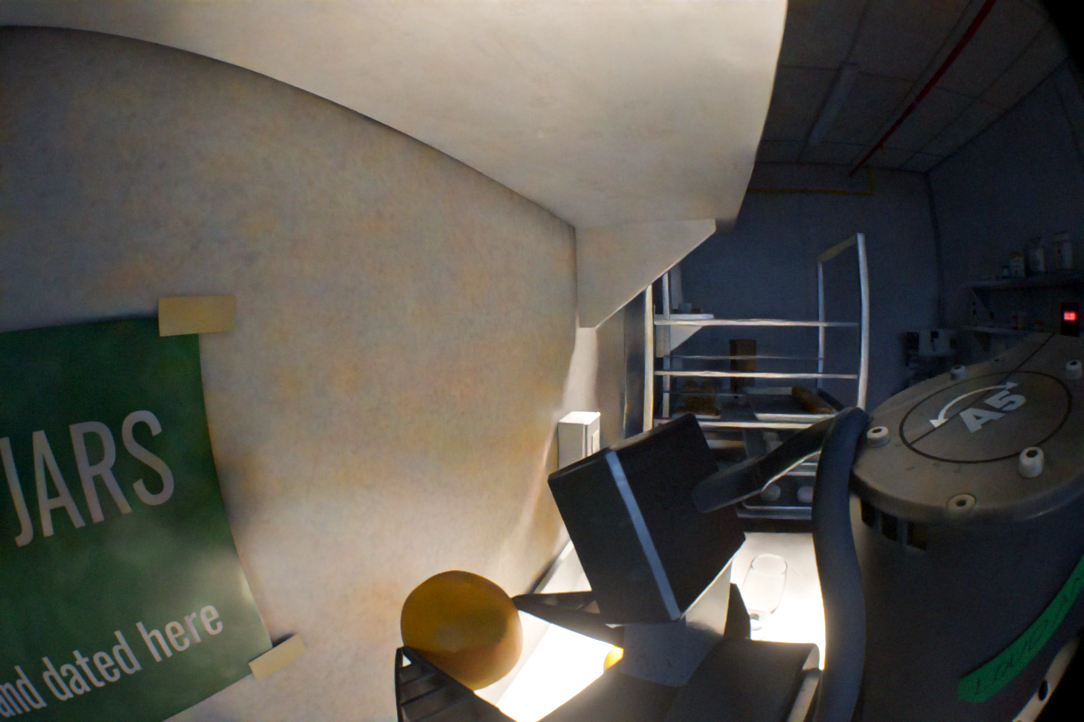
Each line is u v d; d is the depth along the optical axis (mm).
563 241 640
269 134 188
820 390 1229
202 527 156
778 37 138
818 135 2217
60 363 94
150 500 132
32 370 81
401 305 307
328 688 213
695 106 238
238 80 160
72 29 54
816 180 2926
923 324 2529
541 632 543
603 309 677
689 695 71
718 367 3618
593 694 95
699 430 103
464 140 313
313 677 204
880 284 2744
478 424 413
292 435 218
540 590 543
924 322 2520
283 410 213
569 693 424
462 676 152
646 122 275
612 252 659
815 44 1285
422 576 325
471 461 401
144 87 110
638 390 1335
